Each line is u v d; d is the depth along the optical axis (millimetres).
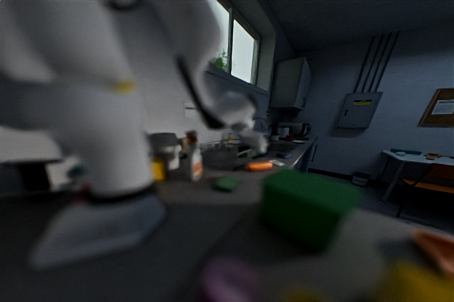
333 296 207
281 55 1853
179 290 213
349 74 2009
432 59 1599
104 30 207
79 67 217
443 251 283
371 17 1450
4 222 330
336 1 1269
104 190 263
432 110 1684
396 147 1942
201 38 286
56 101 148
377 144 2040
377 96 1847
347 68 2004
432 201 1760
